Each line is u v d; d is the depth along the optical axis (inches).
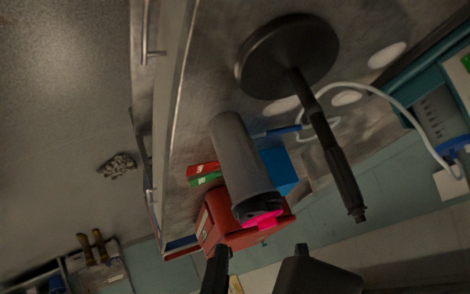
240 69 10.87
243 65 10.58
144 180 75.12
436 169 21.56
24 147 38.40
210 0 6.58
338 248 40.40
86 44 25.55
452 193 20.16
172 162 19.77
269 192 15.66
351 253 38.16
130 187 84.43
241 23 8.28
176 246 89.49
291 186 26.12
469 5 7.52
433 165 21.66
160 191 30.93
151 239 156.45
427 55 11.69
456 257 23.22
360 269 37.67
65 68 27.62
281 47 9.77
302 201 43.86
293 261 2.89
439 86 12.84
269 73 11.59
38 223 71.99
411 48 11.97
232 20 7.97
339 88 16.23
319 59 11.29
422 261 27.43
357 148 28.52
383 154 26.40
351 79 15.23
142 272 152.77
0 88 23.11
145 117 41.99
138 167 73.66
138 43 24.65
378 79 15.41
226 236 30.28
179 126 15.14
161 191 30.13
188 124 15.33
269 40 9.18
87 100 37.36
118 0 21.01
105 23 23.69
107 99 40.04
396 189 26.95
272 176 24.39
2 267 85.08
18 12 15.12
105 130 49.10
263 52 9.90
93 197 77.47
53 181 56.15
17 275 104.18
